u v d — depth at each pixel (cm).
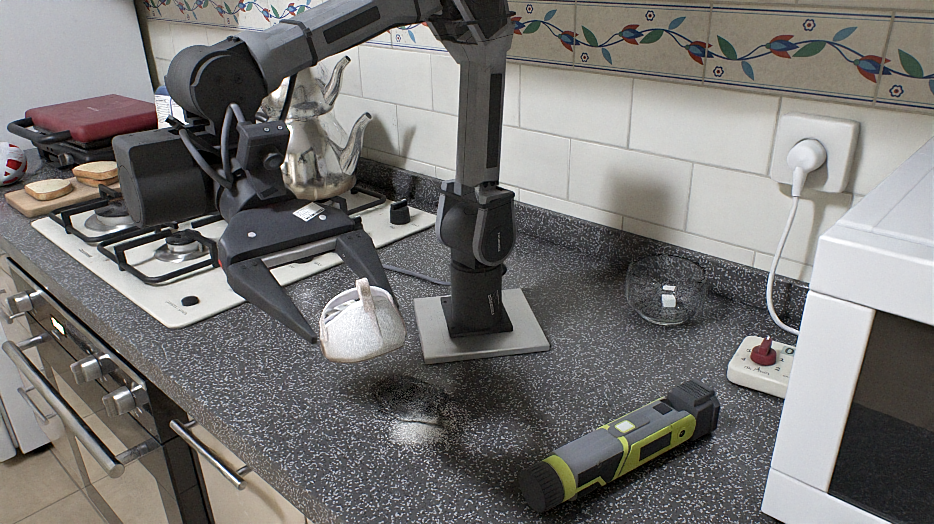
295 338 87.8
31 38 171.6
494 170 79.1
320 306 95.4
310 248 55.1
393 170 135.6
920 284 43.3
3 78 169.6
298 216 56.1
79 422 102.8
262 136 52.6
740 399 73.9
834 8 75.4
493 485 63.2
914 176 56.7
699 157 92.1
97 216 123.9
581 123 103.4
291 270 104.5
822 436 51.4
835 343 48.4
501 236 80.6
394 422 71.9
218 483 94.6
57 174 155.4
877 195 52.8
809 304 48.7
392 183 137.1
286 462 66.7
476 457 66.7
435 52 119.4
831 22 75.9
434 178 129.4
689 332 86.6
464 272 82.7
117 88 189.9
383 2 63.0
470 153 77.8
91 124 149.1
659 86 92.7
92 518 180.4
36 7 170.5
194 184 56.4
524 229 116.4
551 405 73.9
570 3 97.9
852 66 75.9
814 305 48.5
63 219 118.9
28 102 175.0
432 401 74.9
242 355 84.4
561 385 77.1
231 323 91.7
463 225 81.0
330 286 100.8
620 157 100.6
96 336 99.0
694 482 62.9
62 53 177.6
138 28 189.5
